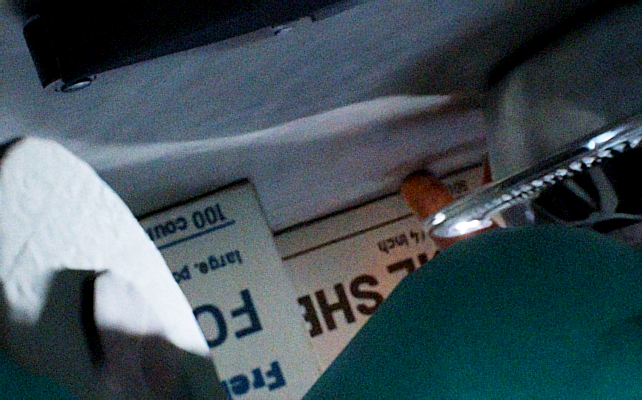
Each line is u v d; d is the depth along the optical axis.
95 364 0.056
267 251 0.549
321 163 0.591
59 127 0.344
